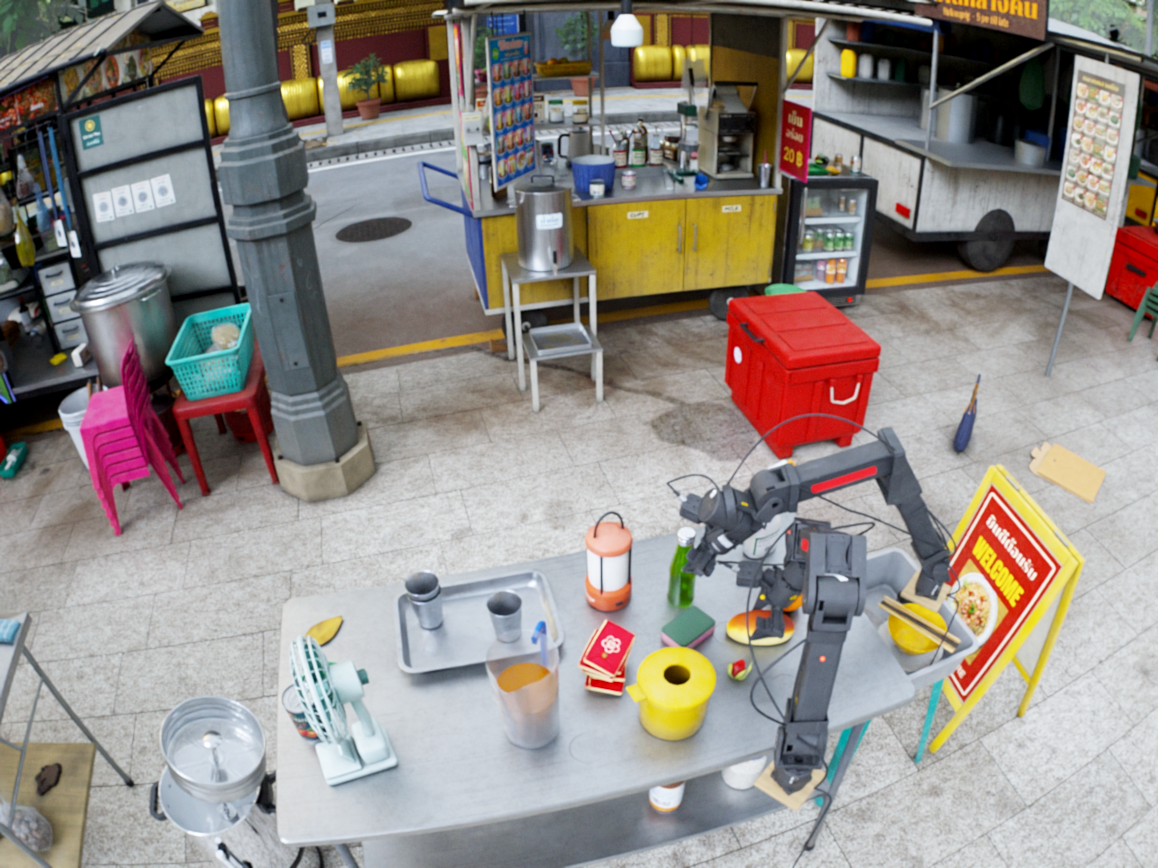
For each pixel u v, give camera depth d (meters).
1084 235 3.203
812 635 0.982
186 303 3.286
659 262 3.887
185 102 2.747
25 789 1.417
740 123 3.775
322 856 1.655
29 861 1.227
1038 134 4.551
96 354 2.803
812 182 3.865
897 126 5.311
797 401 2.954
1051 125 4.471
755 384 3.183
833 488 1.227
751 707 1.247
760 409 3.173
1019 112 6.047
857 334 2.971
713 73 4.242
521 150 3.123
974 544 1.850
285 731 1.200
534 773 1.148
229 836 1.271
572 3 2.538
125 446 2.622
